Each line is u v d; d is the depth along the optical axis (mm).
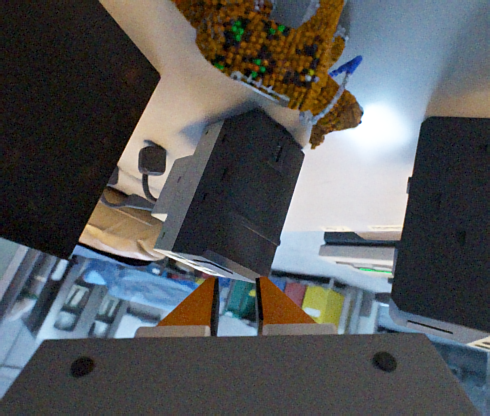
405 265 131
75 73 149
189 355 101
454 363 6629
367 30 125
